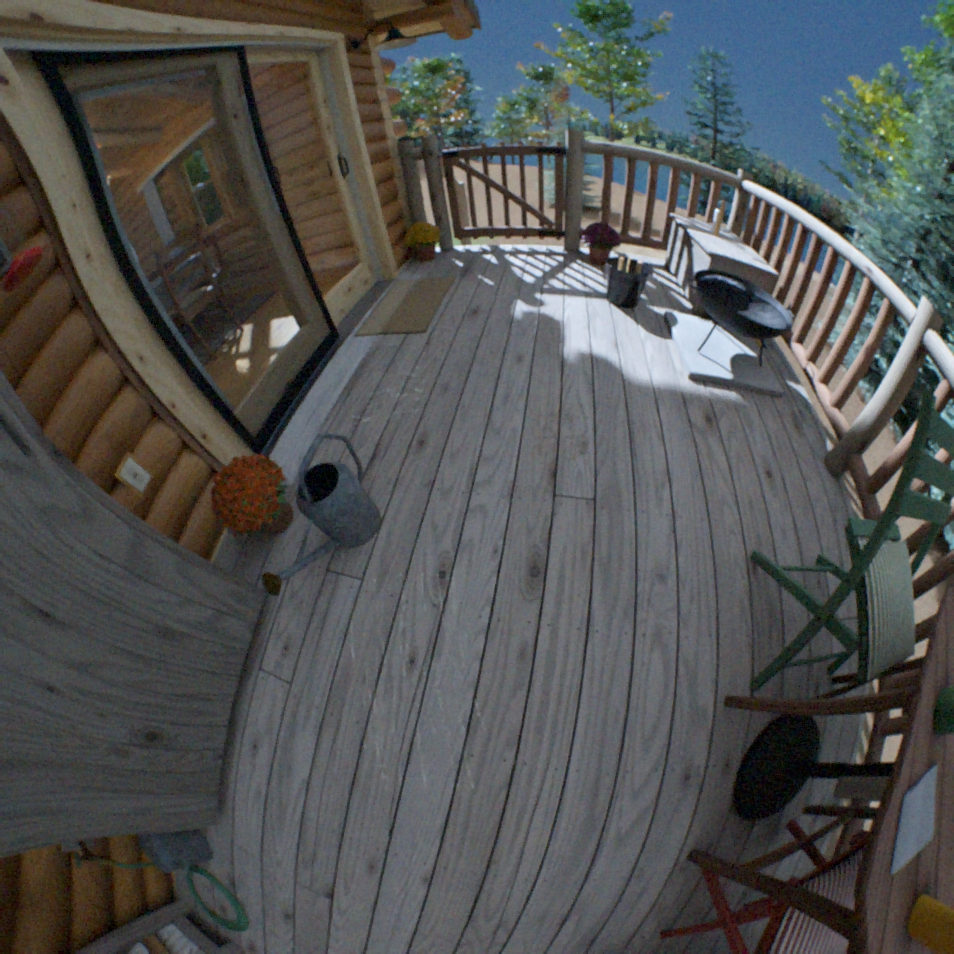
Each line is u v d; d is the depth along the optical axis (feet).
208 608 2.250
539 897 1.354
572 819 1.889
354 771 2.276
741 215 4.952
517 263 7.169
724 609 2.729
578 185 5.883
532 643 2.853
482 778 2.212
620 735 2.281
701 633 2.652
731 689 2.283
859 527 1.499
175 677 1.755
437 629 3.018
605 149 4.893
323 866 1.559
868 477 2.497
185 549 2.090
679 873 1.176
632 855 1.516
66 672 0.659
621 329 5.301
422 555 3.438
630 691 2.499
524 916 1.181
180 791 1.262
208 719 1.999
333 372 5.384
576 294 6.085
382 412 4.663
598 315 5.588
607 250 6.411
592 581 3.113
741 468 3.571
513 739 2.392
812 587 2.590
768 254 4.384
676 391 4.378
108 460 2.023
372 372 5.223
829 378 3.328
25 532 0.563
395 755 2.365
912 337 1.112
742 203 4.664
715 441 3.837
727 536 3.138
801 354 3.945
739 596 2.764
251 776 2.130
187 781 1.421
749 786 1.535
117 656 1.223
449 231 7.689
